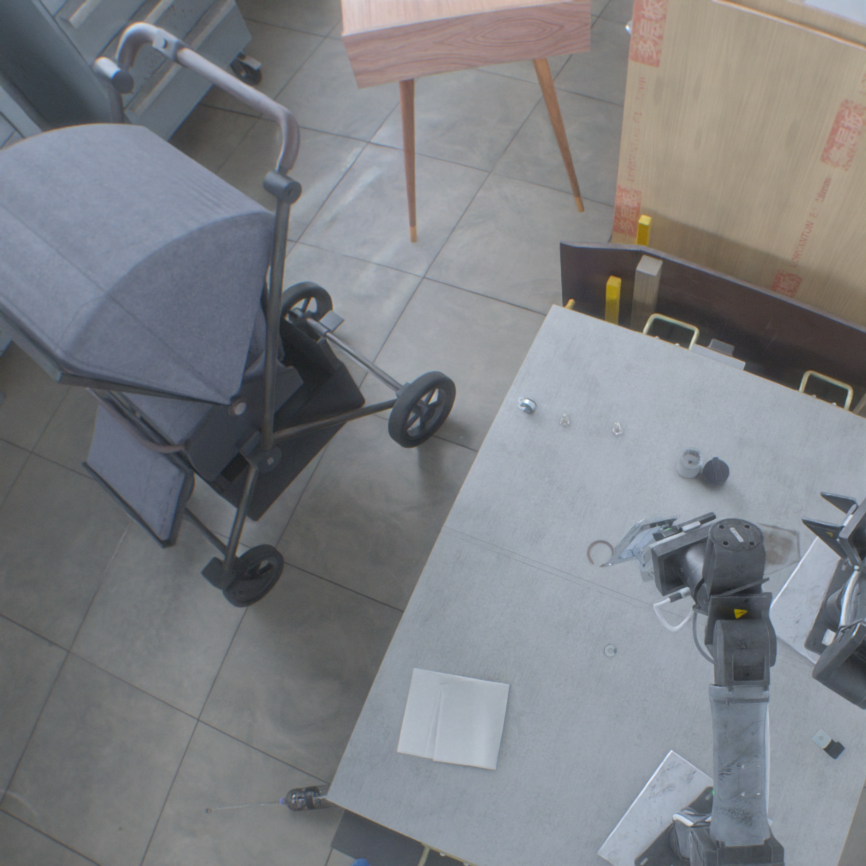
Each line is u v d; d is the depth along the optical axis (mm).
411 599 1244
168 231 945
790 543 1308
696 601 838
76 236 918
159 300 964
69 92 1794
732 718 729
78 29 1624
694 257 1612
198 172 1062
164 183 1000
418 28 1402
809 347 1492
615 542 1289
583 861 1158
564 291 1545
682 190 1436
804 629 1260
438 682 1211
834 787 1209
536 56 1556
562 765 1193
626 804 1184
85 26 1636
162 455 1358
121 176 979
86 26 1638
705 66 1140
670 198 1468
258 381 1305
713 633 787
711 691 748
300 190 1008
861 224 1349
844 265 1468
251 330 1184
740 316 1481
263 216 1049
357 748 1178
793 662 1257
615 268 1448
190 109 2058
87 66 1683
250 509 1620
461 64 1527
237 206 1032
